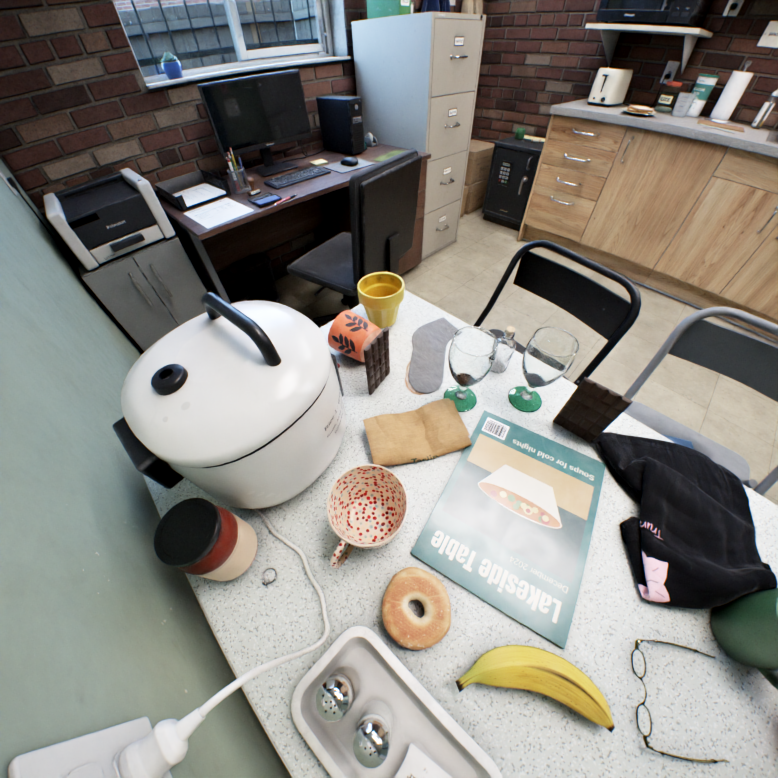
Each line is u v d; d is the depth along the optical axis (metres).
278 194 1.350
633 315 0.714
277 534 0.419
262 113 1.411
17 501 0.246
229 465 0.313
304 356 0.355
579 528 0.405
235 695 0.334
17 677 0.152
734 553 0.357
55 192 1.153
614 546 0.392
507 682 0.289
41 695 0.157
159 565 0.396
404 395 0.574
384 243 1.238
